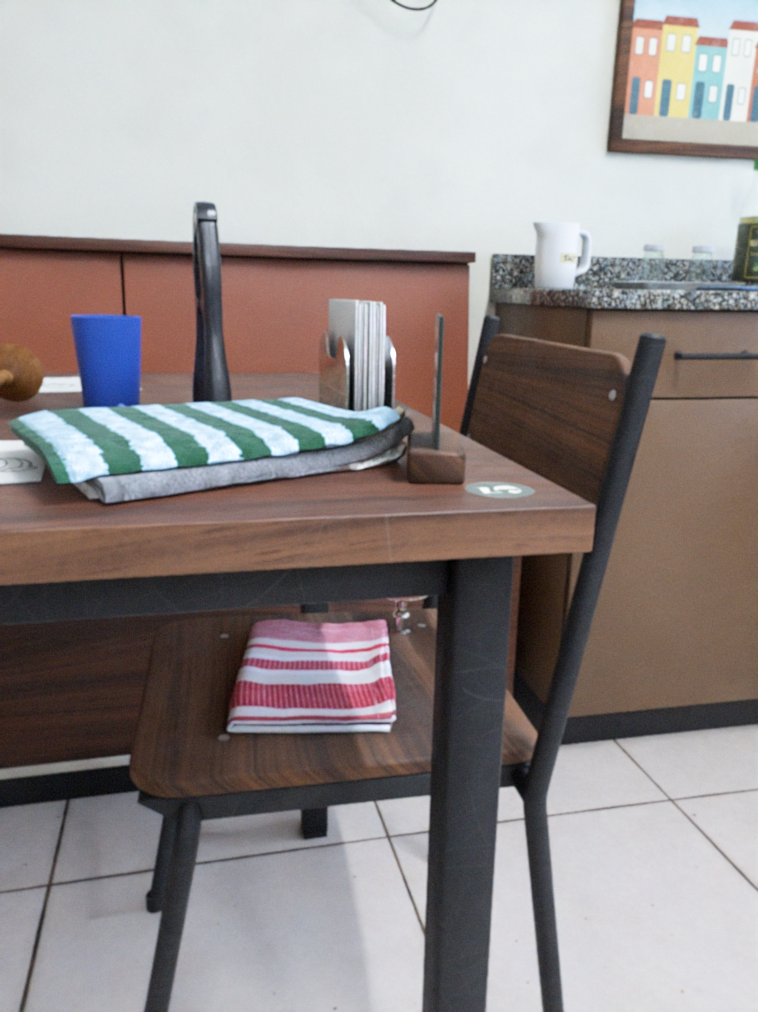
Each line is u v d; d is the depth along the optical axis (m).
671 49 1.716
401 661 0.962
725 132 1.787
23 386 0.849
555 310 1.493
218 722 0.820
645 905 1.230
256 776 0.736
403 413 0.587
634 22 1.685
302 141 1.613
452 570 0.535
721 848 1.361
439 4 1.610
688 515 1.503
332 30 1.577
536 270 1.673
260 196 1.620
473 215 1.725
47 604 0.481
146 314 1.575
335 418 0.597
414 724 0.824
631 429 0.678
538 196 1.747
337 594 0.522
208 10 1.521
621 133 1.735
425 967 0.639
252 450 0.518
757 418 1.485
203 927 1.168
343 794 0.761
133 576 0.444
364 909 1.207
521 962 1.121
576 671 0.727
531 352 0.909
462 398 1.747
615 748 1.646
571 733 1.649
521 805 1.457
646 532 1.491
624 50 1.694
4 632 1.324
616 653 1.542
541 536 0.495
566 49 1.686
